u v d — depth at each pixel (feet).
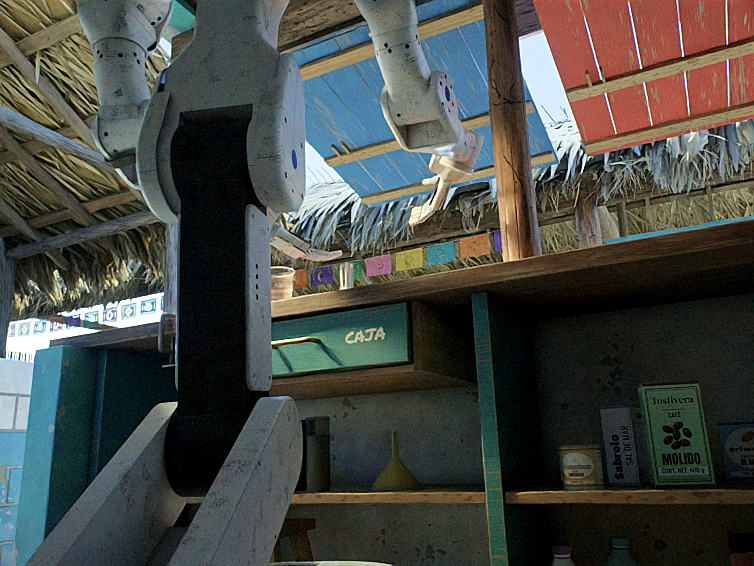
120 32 3.615
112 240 17.300
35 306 21.122
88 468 5.703
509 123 5.869
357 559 5.557
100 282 18.545
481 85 8.334
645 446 3.989
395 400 5.719
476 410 5.354
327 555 5.698
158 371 6.434
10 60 13.416
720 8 7.049
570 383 5.048
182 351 2.881
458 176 5.261
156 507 2.661
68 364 5.680
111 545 2.324
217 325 2.876
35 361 5.785
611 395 4.887
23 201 17.274
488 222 16.257
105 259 18.154
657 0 6.993
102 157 13.451
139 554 2.505
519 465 4.383
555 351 5.156
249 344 2.858
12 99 14.621
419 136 4.271
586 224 15.006
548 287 4.273
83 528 2.173
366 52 7.806
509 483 4.115
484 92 8.452
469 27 7.464
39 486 5.399
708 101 8.402
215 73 3.217
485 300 4.290
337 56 7.893
